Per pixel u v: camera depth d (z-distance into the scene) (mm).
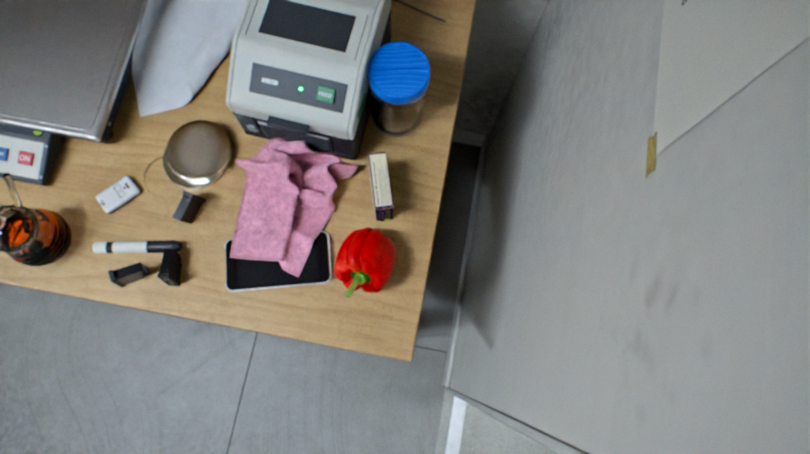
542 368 663
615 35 623
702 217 359
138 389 1651
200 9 944
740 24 355
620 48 596
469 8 958
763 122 312
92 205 859
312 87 755
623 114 547
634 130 509
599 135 612
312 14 760
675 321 368
